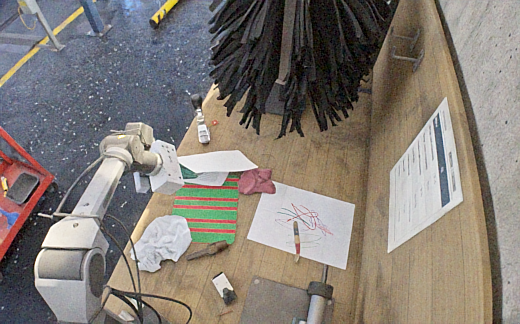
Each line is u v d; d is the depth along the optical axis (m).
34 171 1.806
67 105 2.389
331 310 0.698
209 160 0.921
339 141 1.028
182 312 0.705
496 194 0.349
